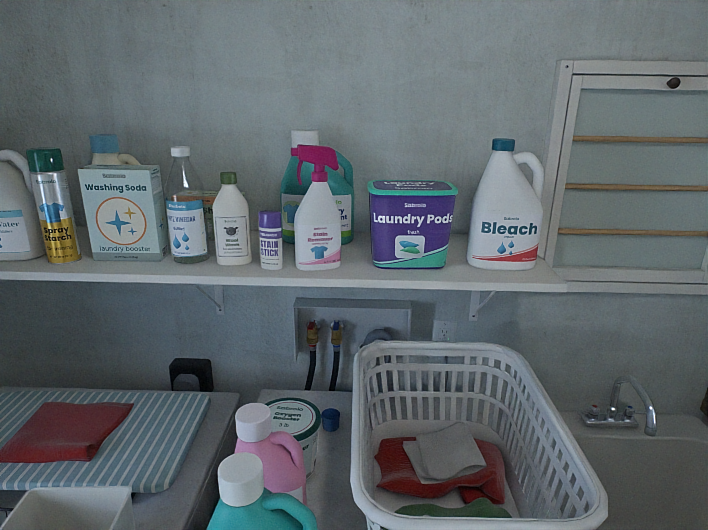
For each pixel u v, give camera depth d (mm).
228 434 1290
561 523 689
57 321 1486
